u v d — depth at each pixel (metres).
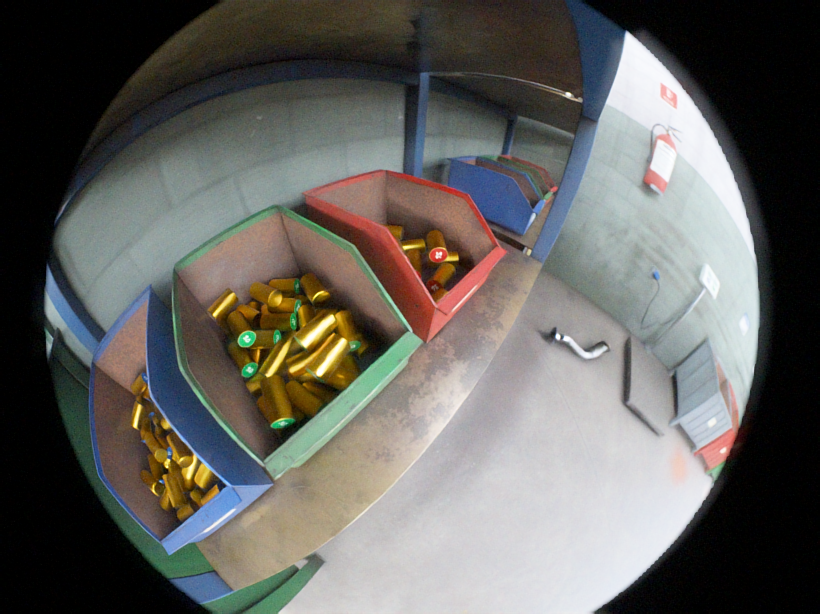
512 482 0.628
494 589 0.272
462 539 0.483
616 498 0.416
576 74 0.109
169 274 0.280
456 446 0.750
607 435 0.680
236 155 0.278
